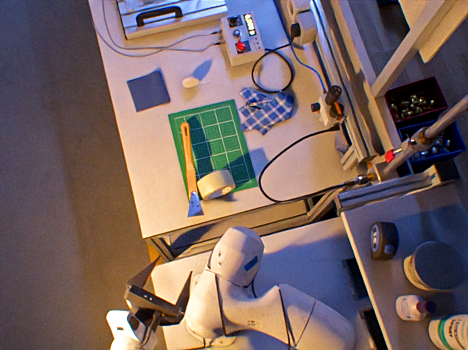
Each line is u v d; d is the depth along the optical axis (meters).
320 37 1.446
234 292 1.044
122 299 2.233
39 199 2.356
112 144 2.437
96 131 2.455
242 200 1.494
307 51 1.636
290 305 1.024
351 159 1.433
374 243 0.955
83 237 2.308
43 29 2.606
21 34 2.596
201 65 1.618
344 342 1.003
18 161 2.407
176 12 1.598
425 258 0.925
